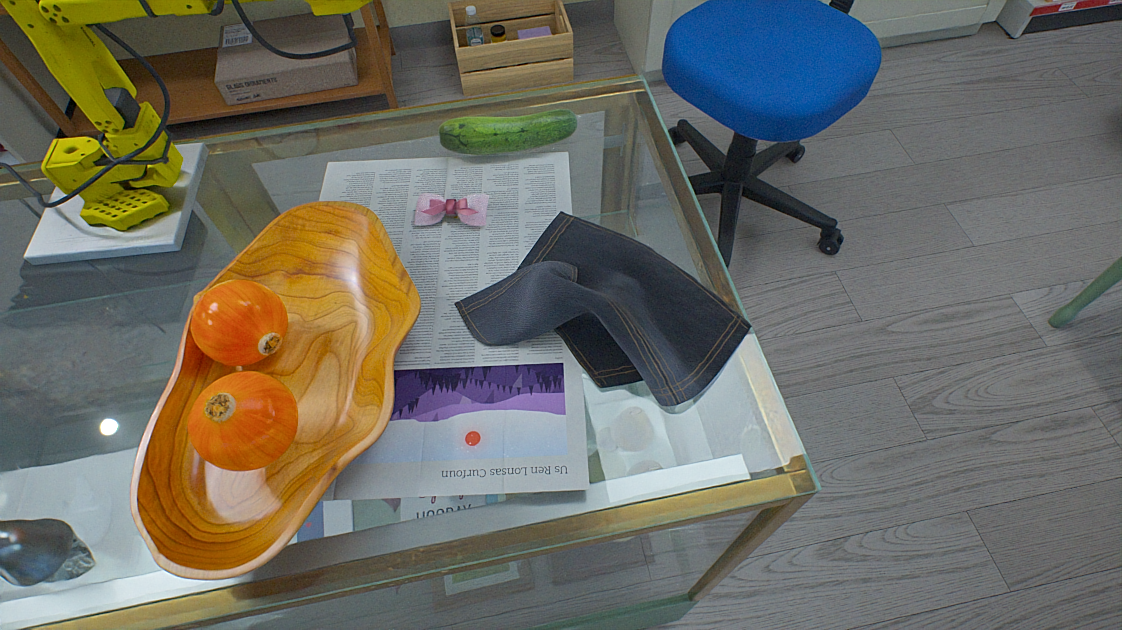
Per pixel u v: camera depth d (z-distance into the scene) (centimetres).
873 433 157.1
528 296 59.9
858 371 166.6
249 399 47.9
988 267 184.2
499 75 228.3
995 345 169.9
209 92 219.3
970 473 150.9
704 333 61.3
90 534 89.0
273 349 56.3
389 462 55.4
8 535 48.0
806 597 136.8
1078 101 223.1
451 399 58.6
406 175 75.0
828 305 178.4
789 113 136.6
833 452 154.6
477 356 61.1
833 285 182.1
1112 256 185.3
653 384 56.9
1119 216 193.6
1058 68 233.5
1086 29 246.1
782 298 180.1
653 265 65.4
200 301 54.7
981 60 237.2
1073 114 219.5
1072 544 141.5
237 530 51.1
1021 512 145.6
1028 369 165.7
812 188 203.3
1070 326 172.6
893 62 237.9
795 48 142.8
